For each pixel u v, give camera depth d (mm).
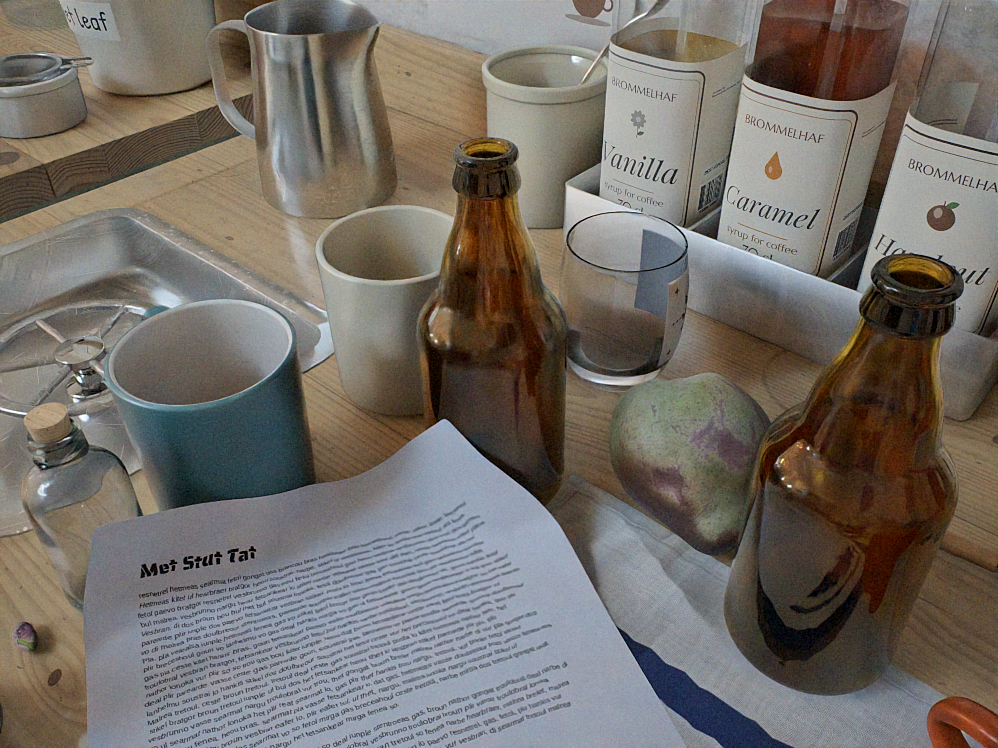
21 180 750
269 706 361
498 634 386
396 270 525
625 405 419
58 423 347
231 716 358
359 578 412
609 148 580
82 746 351
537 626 389
